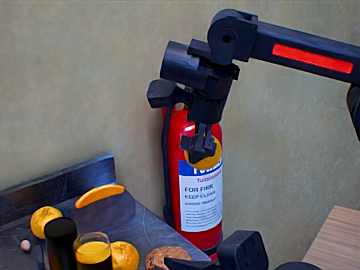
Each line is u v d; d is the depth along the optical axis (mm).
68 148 1215
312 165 1839
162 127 1366
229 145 1544
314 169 1855
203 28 1340
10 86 1081
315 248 1074
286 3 1494
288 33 793
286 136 1694
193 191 1282
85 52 1160
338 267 1019
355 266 1019
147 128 1337
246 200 1677
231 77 828
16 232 1130
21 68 1082
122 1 1174
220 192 1333
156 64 1288
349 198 2074
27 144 1148
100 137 1259
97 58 1184
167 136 1236
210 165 965
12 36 1049
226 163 1562
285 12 1504
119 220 1146
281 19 1503
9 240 1106
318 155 1841
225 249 530
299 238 1945
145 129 1334
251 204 1700
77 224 1090
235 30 785
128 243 1006
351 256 1046
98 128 1247
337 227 1134
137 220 1158
